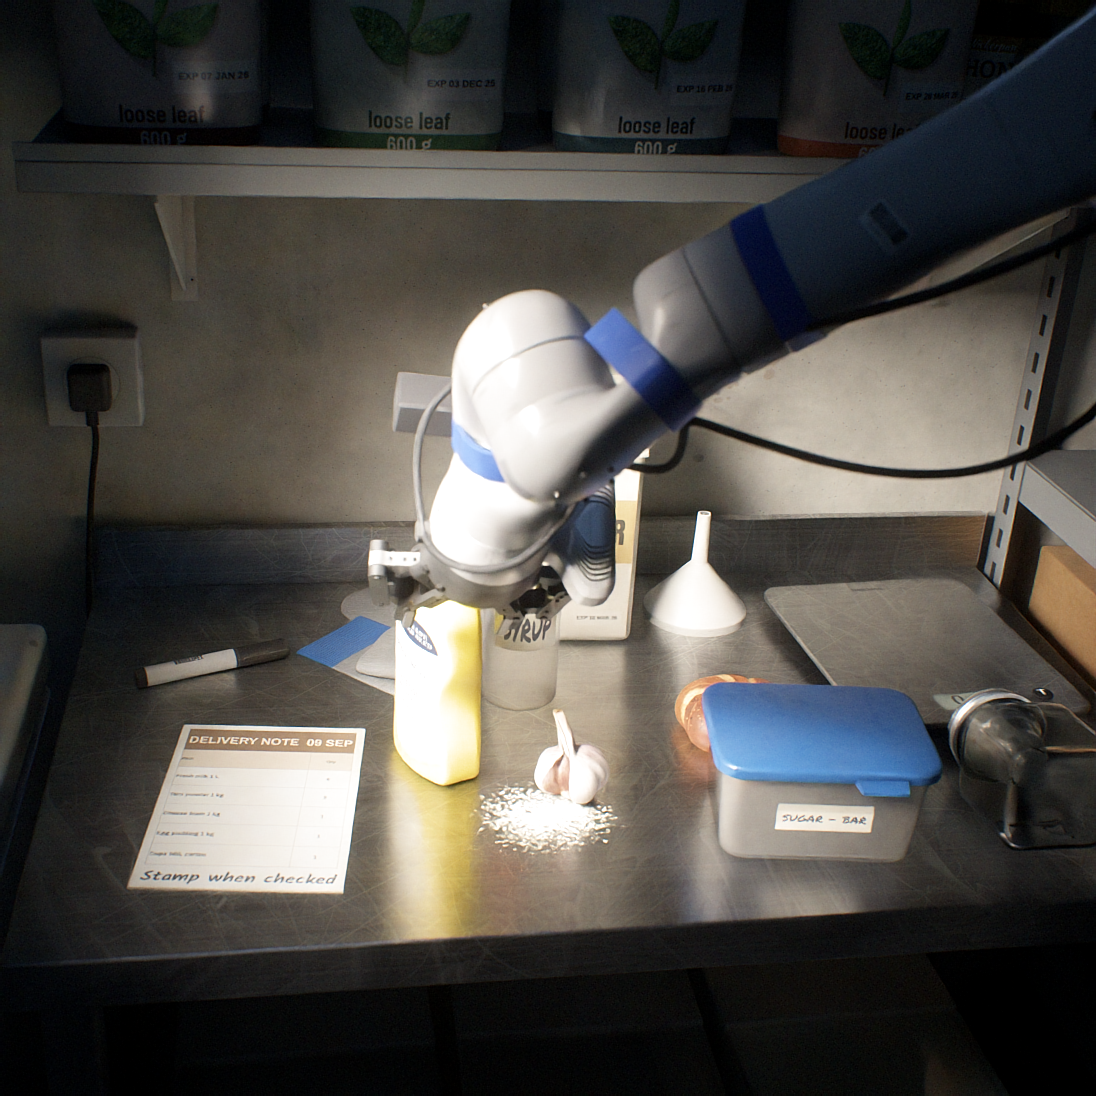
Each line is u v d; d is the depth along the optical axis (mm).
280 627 1357
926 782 1026
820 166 1079
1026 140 634
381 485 1434
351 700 1246
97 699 1229
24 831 1216
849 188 664
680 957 1012
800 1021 1420
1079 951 1469
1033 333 1444
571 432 688
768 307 673
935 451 1505
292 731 1195
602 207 1345
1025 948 1494
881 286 672
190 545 1405
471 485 785
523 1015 1406
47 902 993
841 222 662
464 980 994
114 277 1310
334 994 1420
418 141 1076
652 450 1459
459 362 732
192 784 1122
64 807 1091
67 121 1059
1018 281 1436
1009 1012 1745
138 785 1120
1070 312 1443
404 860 1051
